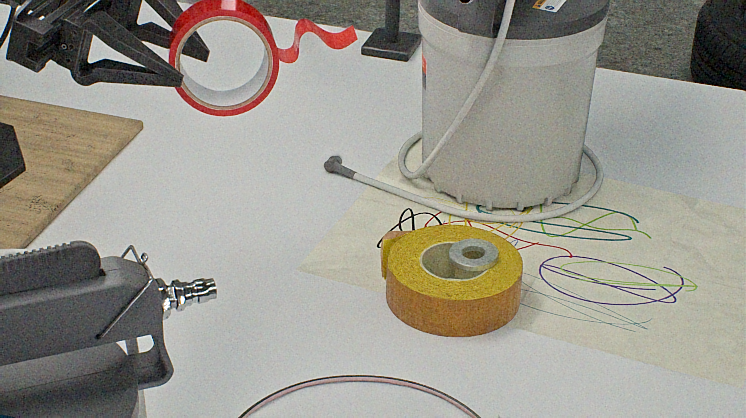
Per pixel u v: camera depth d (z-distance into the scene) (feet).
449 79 4.673
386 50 5.820
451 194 4.909
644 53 11.575
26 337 2.794
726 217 4.861
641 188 5.011
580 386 4.073
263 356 4.157
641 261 4.621
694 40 10.942
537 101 4.627
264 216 4.801
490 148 4.722
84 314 2.818
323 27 6.084
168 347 4.183
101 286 2.807
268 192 4.933
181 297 2.919
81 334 2.838
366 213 4.830
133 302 2.834
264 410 3.953
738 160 5.196
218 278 4.488
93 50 5.845
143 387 2.958
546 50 4.519
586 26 4.551
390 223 4.780
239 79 5.654
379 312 4.354
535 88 4.599
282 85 5.619
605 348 4.225
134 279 2.850
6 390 2.908
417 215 4.827
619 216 4.850
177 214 4.800
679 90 5.660
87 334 2.843
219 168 5.064
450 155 4.814
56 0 3.542
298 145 5.216
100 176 4.998
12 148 5.015
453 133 4.704
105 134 5.177
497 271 4.314
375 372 4.106
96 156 5.041
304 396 4.008
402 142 5.253
